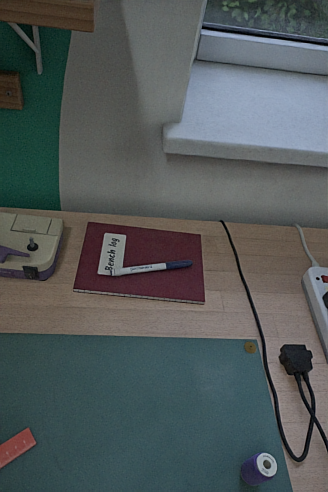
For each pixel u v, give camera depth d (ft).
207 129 1.857
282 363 1.713
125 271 1.890
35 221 1.903
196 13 1.482
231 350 1.730
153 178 2.129
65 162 2.020
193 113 1.948
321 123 2.065
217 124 1.904
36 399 1.473
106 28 1.513
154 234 2.135
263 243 2.248
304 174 2.147
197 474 1.372
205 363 1.670
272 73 2.450
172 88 1.719
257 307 1.924
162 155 2.008
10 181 2.108
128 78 1.675
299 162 1.897
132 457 1.381
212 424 1.498
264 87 2.285
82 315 1.759
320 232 2.385
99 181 2.132
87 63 1.618
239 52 2.397
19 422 1.409
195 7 1.466
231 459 1.421
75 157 1.997
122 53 1.591
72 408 1.468
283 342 1.805
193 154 1.836
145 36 1.541
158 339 1.718
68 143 1.928
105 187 2.168
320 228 2.520
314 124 2.045
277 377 1.679
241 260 2.131
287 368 1.685
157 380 1.589
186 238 2.148
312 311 1.918
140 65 1.632
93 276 1.881
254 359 1.715
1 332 1.649
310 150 1.857
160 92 1.732
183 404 1.536
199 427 1.483
